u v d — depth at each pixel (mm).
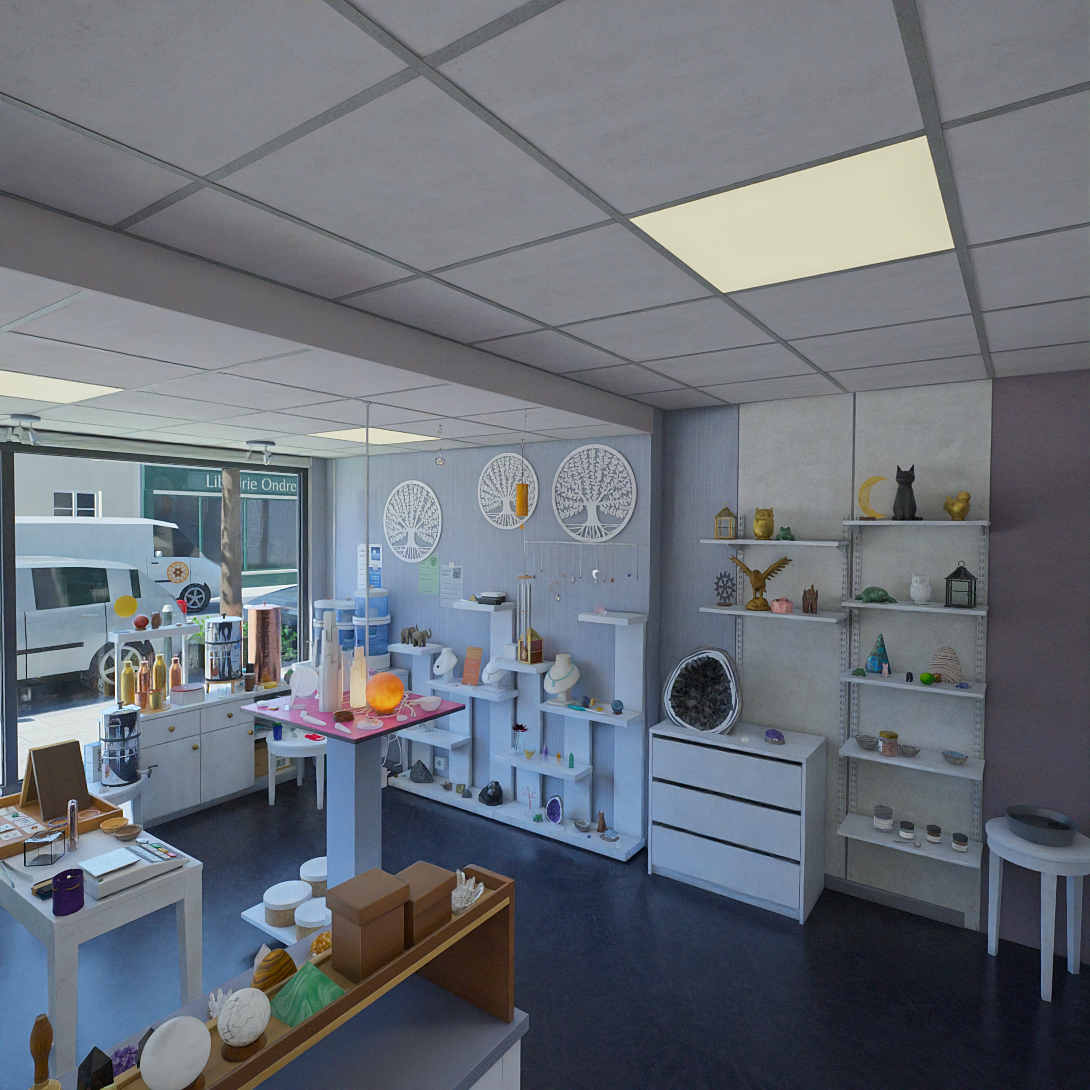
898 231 1555
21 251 1434
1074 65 993
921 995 2706
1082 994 2719
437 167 1290
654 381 3185
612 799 4060
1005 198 1395
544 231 1567
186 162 1278
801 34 935
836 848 3485
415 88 1057
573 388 3180
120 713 3687
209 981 2760
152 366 2308
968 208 1440
